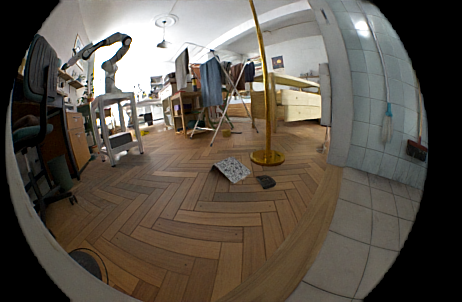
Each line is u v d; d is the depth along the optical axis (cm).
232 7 167.8
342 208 30.3
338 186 42.6
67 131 56.6
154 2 117.0
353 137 49.2
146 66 408.8
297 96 146.8
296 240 26.9
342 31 29.5
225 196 53.9
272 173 67.2
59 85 65.5
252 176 67.2
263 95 160.0
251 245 29.6
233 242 31.6
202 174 74.7
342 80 44.0
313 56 254.0
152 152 124.3
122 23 140.1
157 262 24.3
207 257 27.2
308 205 39.0
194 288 17.8
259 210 43.2
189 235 35.1
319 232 26.2
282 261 21.9
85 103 126.1
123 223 36.9
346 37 29.7
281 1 122.5
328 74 54.8
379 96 26.7
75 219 29.5
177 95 159.6
